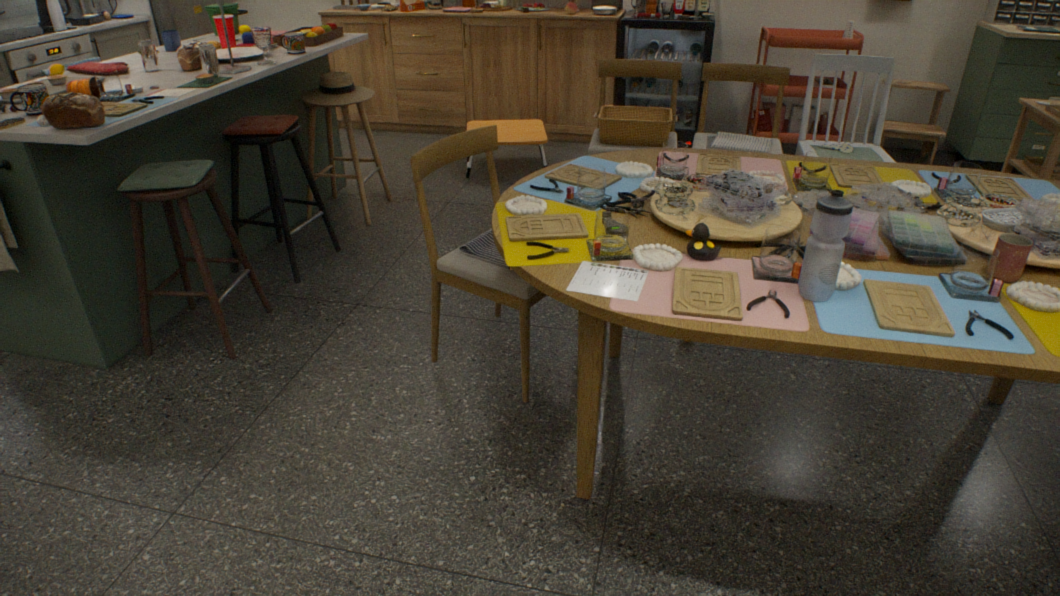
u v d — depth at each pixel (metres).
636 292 1.438
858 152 3.237
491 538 1.796
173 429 2.179
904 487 1.937
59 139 2.000
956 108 4.543
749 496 1.918
